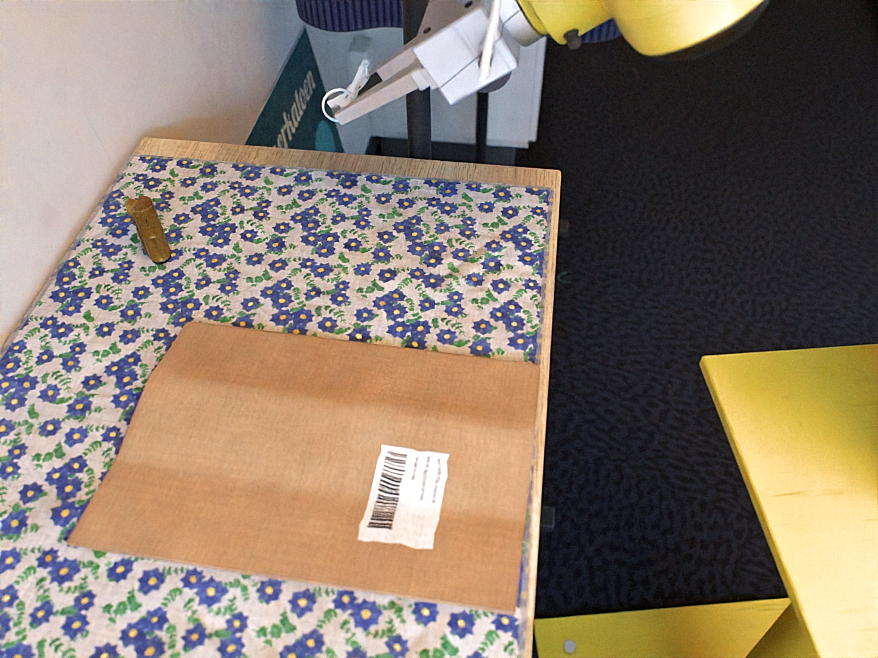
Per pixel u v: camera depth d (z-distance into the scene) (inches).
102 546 20.14
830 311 67.61
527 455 21.96
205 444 22.38
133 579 20.07
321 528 20.60
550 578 51.93
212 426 22.68
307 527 20.63
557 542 53.62
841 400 24.58
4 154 25.19
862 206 76.82
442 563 19.80
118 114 31.80
